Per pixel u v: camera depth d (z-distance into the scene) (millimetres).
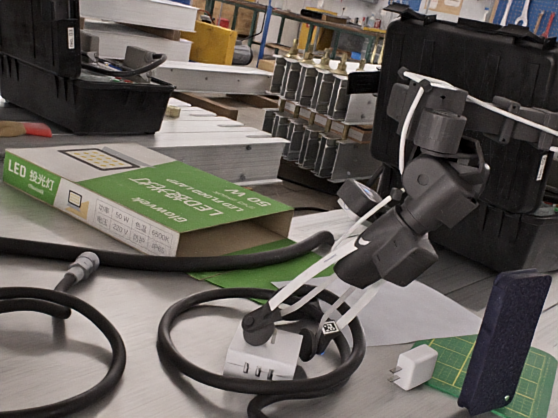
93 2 6973
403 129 743
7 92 2551
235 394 792
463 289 1722
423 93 749
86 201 1178
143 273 1047
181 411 742
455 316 1129
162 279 1040
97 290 965
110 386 740
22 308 828
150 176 1310
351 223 2053
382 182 2097
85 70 2554
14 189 1279
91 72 2497
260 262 1141
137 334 874
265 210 1255
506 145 1700
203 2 14968
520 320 841
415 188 746
